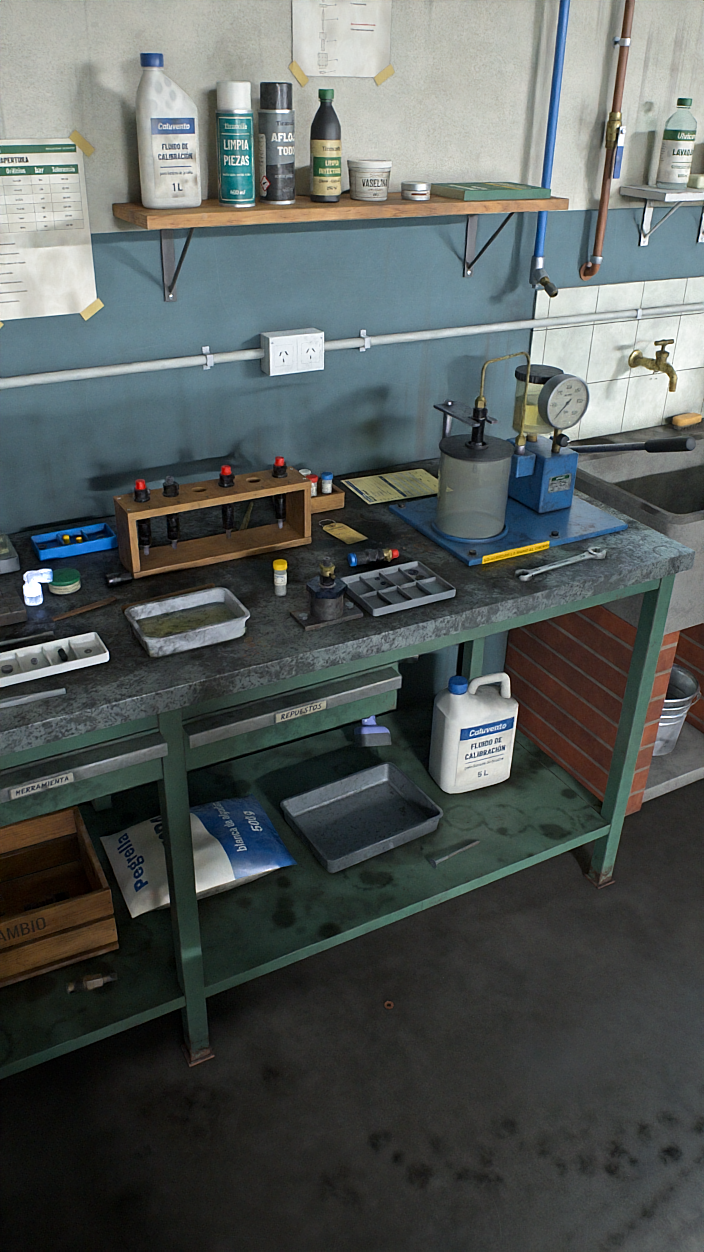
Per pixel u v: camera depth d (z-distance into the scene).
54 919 1.799
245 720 1.539
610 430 2.593
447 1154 1.757
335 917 1.991
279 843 2.106
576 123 2.130
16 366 1.793
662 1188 1.706
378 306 2.100
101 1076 1.880
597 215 2.268
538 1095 1.865
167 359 1.912
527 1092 1.870
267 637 1.591
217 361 1.958
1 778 1.399
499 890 2.341
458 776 2.311
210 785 2.351
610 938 2.214
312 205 1.761
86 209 1.727
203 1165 1.729
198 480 2.081
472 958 2.157
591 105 2.127
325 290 2.024
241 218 1.670
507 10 1.935
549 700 2.660
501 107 2.026
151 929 1.952
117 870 2.029
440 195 1.955
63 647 1.542
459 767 2.297
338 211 1.749
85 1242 1.605
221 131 1.663
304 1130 1.793
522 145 2.090
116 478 1.989
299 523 1.907
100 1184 1.693
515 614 1.746
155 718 1.494
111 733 1.467
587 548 1.917
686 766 2.705
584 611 2.444
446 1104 1.845
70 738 1.435
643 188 2.223
